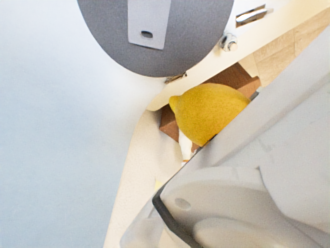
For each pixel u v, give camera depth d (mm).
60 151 241
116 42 168
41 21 260
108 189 286
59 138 249
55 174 220
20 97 221
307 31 822
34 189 190
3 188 164
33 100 236
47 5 254
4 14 225
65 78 301
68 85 304
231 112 103
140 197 373
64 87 295
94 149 299
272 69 1071
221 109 105
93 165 282
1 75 209
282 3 250
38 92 248
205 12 138
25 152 199
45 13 258
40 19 258
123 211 315
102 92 367
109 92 381
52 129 245
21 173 185
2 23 225
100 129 334
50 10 260
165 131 588
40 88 254
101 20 147
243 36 309
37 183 196
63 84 295
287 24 280
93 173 275
